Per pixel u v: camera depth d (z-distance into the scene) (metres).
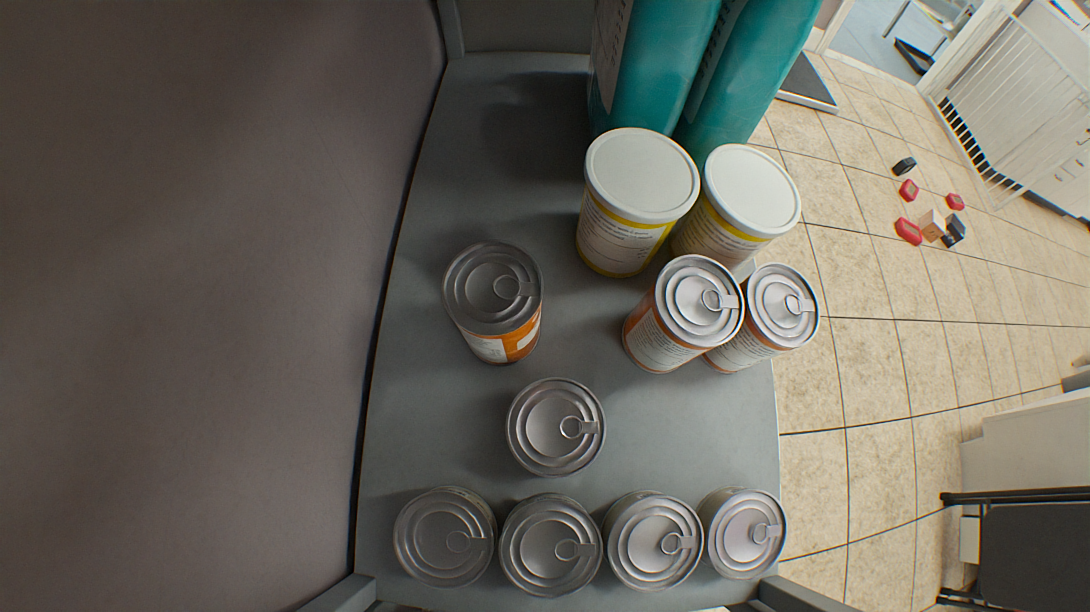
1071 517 0.254
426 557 0.258
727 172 0.292
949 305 0.873
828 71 1.327
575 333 0.367
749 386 0.346
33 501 0.051
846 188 1.035
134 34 0.081
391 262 0.424
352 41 0.266
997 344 0.812
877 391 0.777
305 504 0.238
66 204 0.071
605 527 0.287
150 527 0.101
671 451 0.324
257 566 0.171
